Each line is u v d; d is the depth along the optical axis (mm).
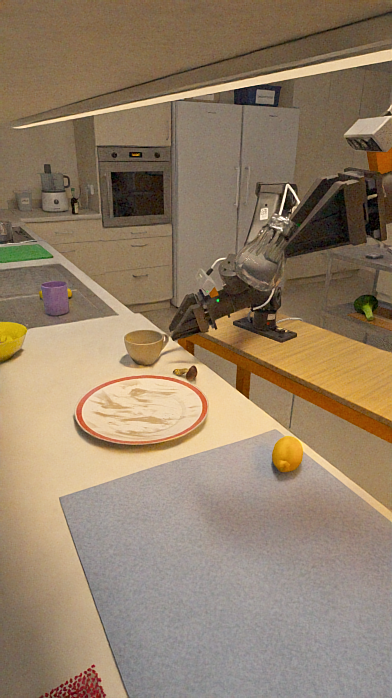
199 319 1033
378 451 2262
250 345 1220
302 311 4213
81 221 3522
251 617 500
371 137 459
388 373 1075
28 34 185
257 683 438
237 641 475
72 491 684
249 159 3934
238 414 889
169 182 3758
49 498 670
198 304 1034
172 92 291
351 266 5255
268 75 210
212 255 4111
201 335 1316
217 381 1014
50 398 937
